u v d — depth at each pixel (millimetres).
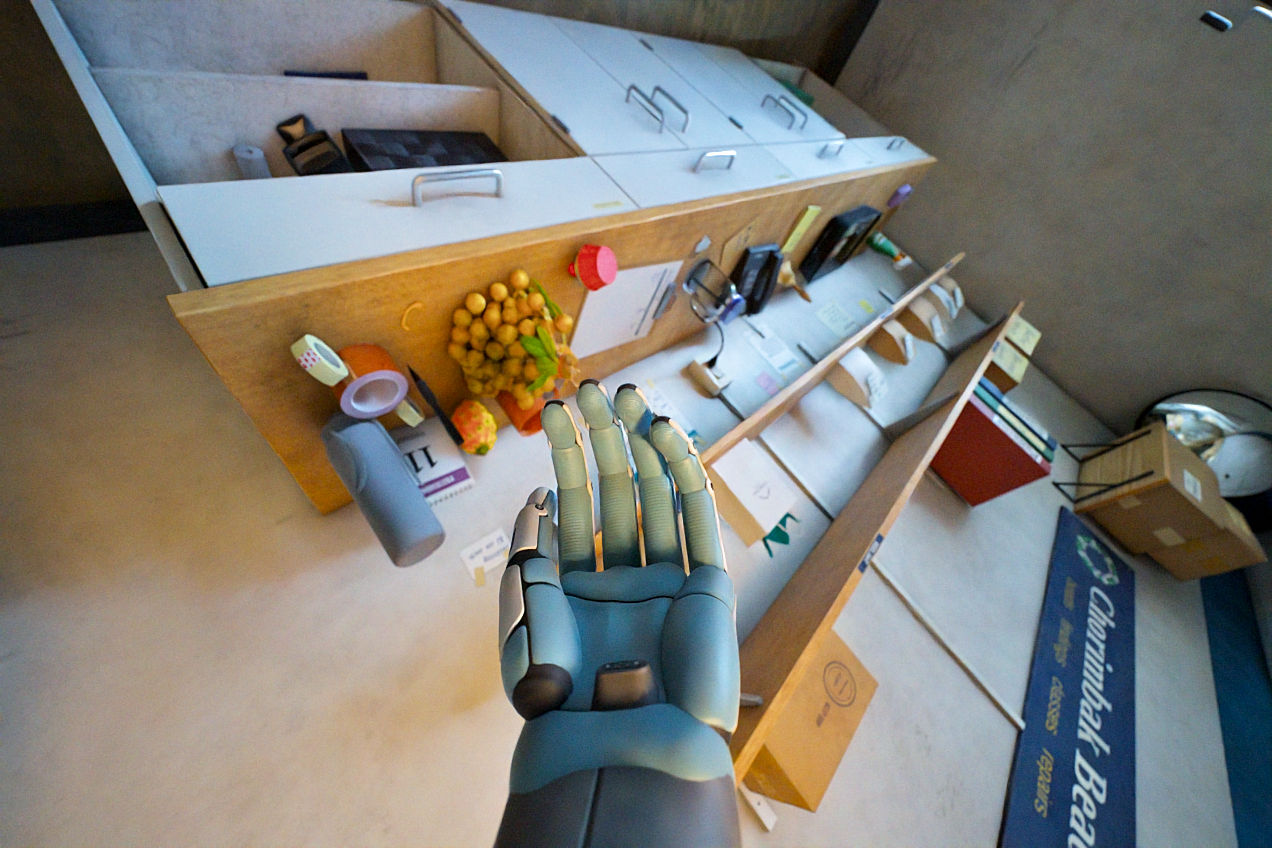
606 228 684
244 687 590
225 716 569
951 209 2173
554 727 107
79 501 633
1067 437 1875
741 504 816
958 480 1315
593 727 105
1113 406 2038
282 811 543
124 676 557
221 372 437
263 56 826
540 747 103
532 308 591
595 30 1191
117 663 561
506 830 92
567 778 96
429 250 523
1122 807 956
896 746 865
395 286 501
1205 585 1613
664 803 87
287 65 857
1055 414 1957
